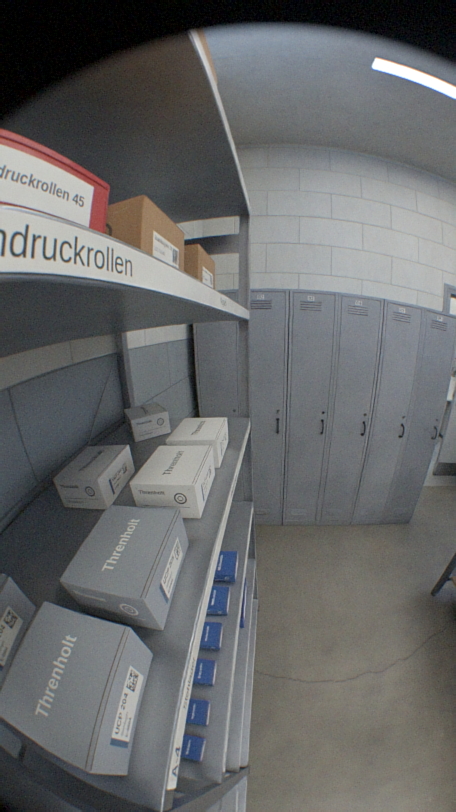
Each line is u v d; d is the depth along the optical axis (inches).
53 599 10.01
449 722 27.69
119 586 9.00
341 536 82.61
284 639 51.99
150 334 41.32
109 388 31.23
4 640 6.01
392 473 76.56
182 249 10.62
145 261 5.04
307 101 19.90
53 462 21.37
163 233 8.06
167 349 49.90
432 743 24.68
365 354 60.26
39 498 17.83
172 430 31.54
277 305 55.36
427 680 38.40
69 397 23.28
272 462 75.52
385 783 19.46
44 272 2.21
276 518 85.48
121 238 6.40
